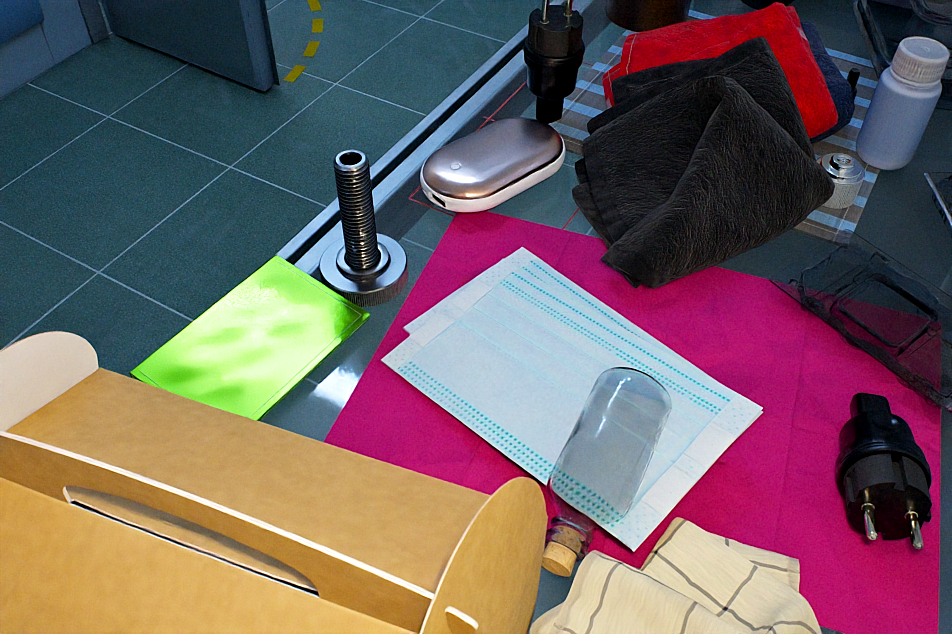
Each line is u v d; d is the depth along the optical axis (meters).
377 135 2.073
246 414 0.444
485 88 0.664
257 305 0.490
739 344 0.487
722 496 0.421
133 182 1.953
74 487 0.292
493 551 0.268
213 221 1.862
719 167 0.513
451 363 0.468
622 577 0.366
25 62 2.211
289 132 2.081
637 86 0.585
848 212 0.561
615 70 0.636
